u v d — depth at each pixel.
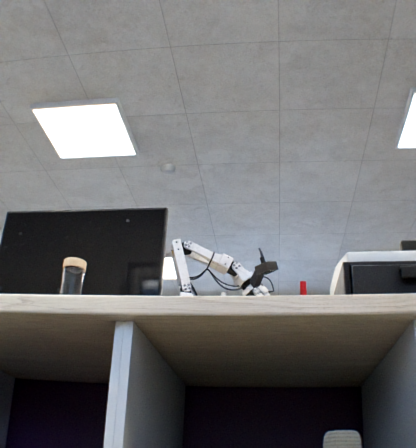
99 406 1.659
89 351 1.311
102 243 1.649
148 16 2.778
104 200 4.588
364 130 3.565
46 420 1.656
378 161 3.882
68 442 1.617
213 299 1.014
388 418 1.187
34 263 1.647
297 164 3.976
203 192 4.401
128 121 3.603
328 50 2.935
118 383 1.004
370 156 3.832
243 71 3.129
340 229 4.879
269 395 1.613
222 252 5.438
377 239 5.029
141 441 1.088
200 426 1.596
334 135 3.636
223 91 3.296
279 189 4.306
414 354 0.975
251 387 1.632
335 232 4.937
